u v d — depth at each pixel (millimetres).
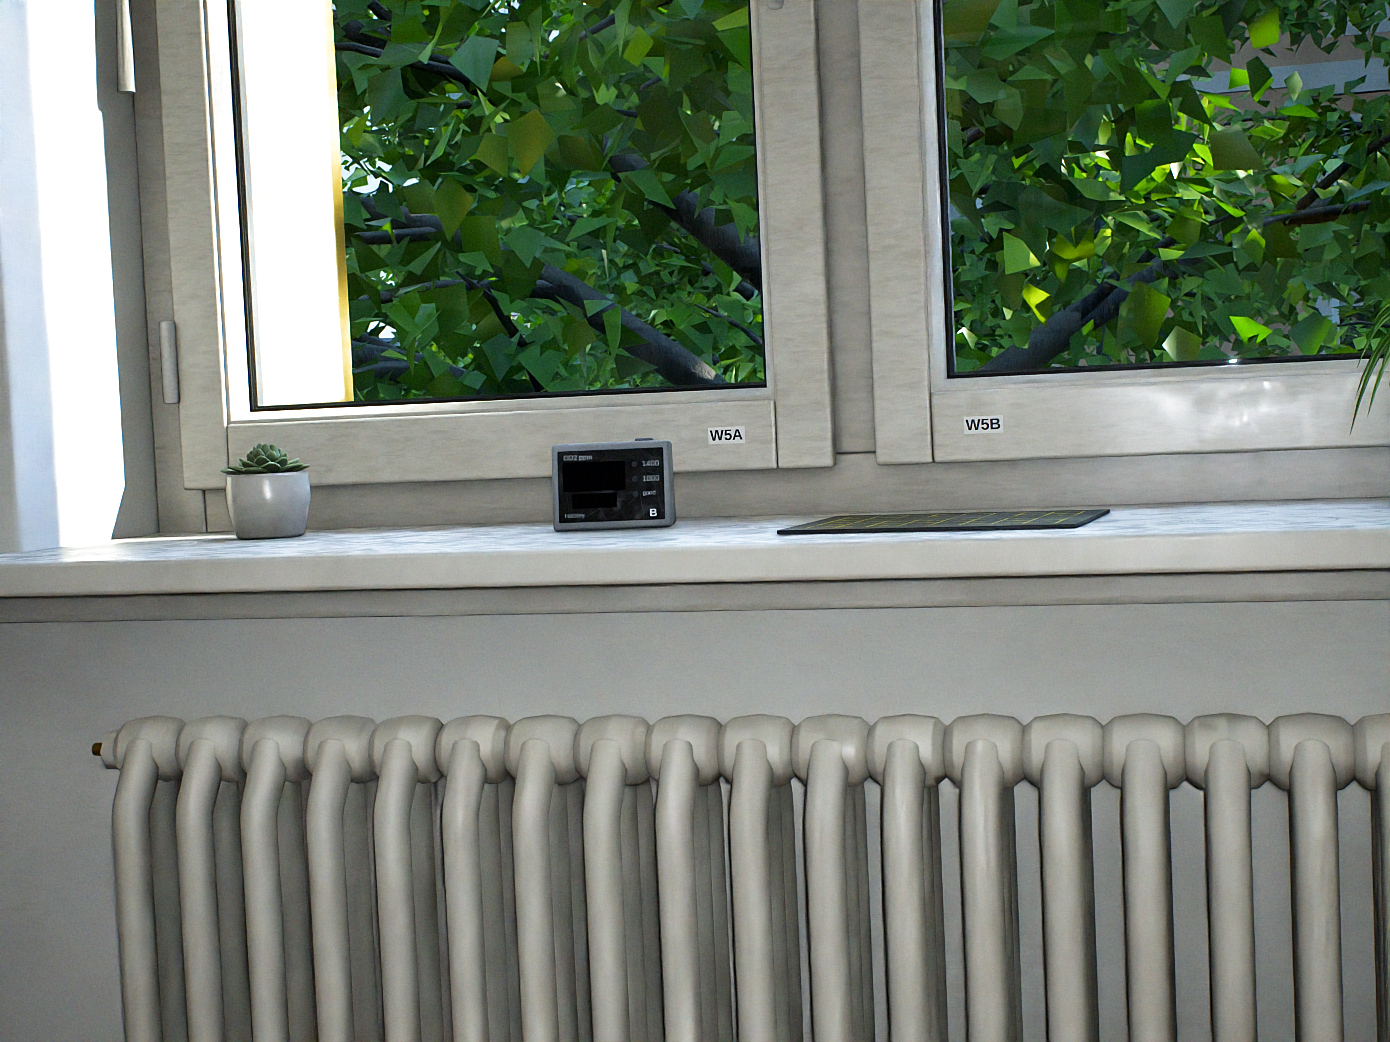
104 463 1961
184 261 1999
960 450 1804
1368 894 1525
